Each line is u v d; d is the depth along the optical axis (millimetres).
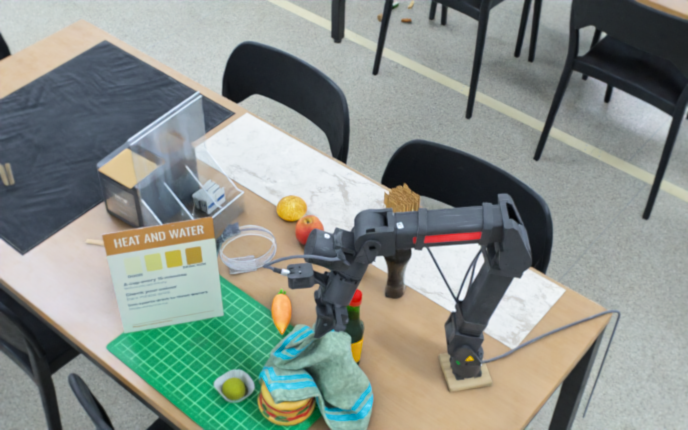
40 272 2067
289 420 1759
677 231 3233
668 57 2884
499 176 2255
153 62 2659
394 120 3660
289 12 4223
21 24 4123
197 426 1785
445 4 3507
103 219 2192
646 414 2684
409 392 1849
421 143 2332
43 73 2613
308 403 1762
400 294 2021
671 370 2799
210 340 1933
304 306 2007
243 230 2003
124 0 4280
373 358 1909
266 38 4066
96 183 2281
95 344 1924
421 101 3752
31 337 2034
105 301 2008
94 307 1996
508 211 1628
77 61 2656
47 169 2316
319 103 2573
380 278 2069
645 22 2843
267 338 1939
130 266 1813
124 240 1762
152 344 1923
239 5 4260
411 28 4141
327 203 2240
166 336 1938
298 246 2137
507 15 4232
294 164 2342
